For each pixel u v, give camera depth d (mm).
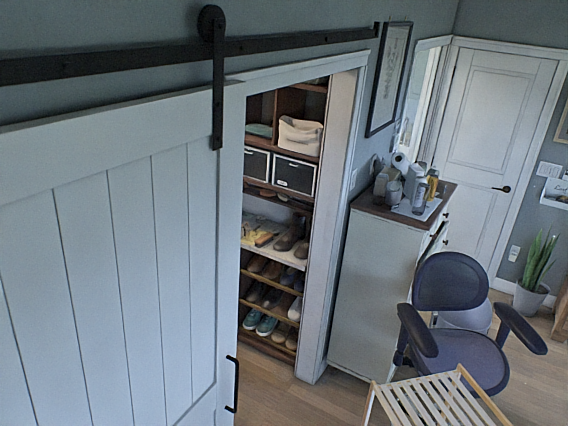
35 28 753
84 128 823
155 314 1189
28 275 821
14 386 865
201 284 1345
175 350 1325
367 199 2559
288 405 2832
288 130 2426
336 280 2789
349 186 2471
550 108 3462
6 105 748
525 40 3393
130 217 1005
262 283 3151
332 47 1773
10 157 719
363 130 2402
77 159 829
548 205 3728
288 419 2741
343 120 2203
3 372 835
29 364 881
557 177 3615
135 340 1148
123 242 1009
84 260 926
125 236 1009
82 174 848
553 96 3424
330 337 2950
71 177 829
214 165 1226
